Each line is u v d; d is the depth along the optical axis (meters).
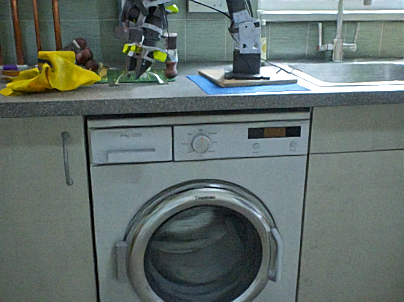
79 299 1.405
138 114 1.294
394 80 1.790
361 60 1.825
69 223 1.325
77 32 1.715
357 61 1.800
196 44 1.794
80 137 1.253
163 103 1.218
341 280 1.531
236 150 1.326
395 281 1.567
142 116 1.274
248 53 1.403
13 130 1.221
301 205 1.418
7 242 1.314
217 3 1.722
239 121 1.304
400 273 1.559
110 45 1.747
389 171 1.432
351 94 1.291
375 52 1.915
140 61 1.321
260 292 1.443
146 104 1.212
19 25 1.618
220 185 1.329
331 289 1.536
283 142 1.340
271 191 1.388
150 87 1.335
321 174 1.399
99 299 1.550
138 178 1.311
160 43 1.773
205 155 1.316
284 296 1.513
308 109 1.360
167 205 1.301
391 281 1.564
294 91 1.286
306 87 1.333
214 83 1.388
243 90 1.293
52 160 1.261
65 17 1.693
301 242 1.470
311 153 1.373
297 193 1.403
